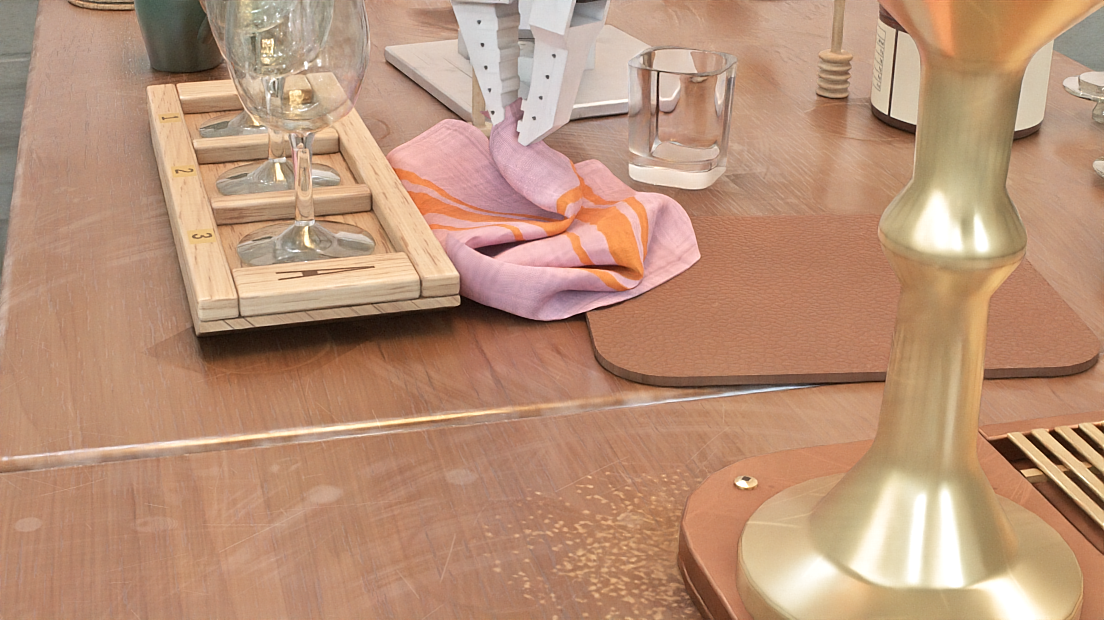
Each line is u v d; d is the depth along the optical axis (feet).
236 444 1.875
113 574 1.609
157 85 2.874
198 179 2.425
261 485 1.778
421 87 3.179
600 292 2.227
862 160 2.830
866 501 1.452
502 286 2.152
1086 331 2.156
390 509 1.739
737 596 1.509
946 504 1.426
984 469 1.735
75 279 2.286
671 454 1.861
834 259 2.370
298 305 2.066
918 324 1.385
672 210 2.382
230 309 2.041
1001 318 2.190
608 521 1.726
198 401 1.955
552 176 2.341
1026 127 2.958
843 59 3.135
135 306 2.205
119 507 1.727
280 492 1.765
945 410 1.403
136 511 1.721
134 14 3.693
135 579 1.603
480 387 2.006
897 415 1.426
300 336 2.129
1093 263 2.419
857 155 2.854
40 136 2.872
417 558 1.652
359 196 2.386
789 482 1.704
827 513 1.492
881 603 1.411
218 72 3.258
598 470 1.825
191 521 1.706
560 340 2.134
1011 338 2.131
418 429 1.911
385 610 1.567
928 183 1.338
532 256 2.224
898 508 1.432
